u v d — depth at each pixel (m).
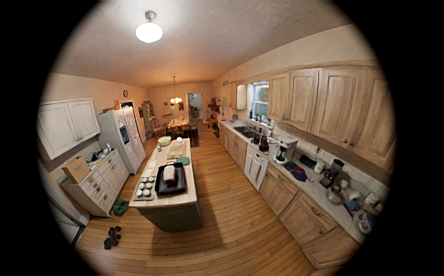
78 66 0.520
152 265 0.521
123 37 0.581
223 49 1.505
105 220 0.821
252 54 1.641
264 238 0.892
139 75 2.196
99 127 1.332
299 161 1.102
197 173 2.303
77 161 0.624
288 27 0.610
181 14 0.546
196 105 7.880
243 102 2.581
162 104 5.443
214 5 0.471
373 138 0.229
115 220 0.904
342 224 0.267
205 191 1.807
